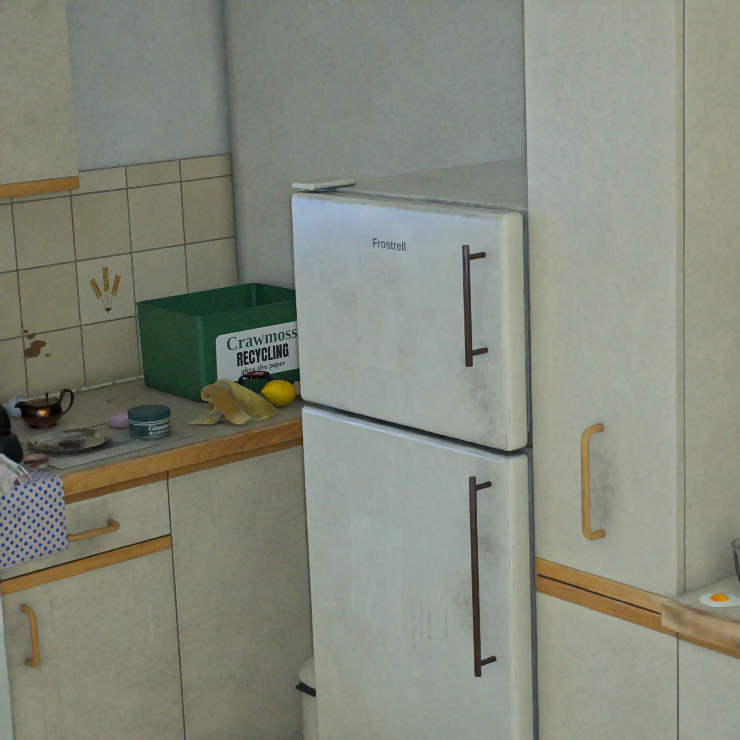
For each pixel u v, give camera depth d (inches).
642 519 105.56
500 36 139.83
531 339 110.17
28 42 140.75
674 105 98.28
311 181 123.40
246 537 149.17
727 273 103.22
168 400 157.90
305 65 159.24
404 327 116.29
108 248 162.74
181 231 167.70
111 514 140.01
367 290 118.57
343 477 124.17
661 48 98.29
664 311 101.43
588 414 107.50
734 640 99.56
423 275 113.94
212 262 170.54
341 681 128.57
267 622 151.99
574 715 113.07
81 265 161.13
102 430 145.55
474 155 144.44
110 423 148.51
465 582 116.00
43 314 159.30
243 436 145.40
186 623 146.36
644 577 106.25
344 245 119.62
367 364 119.93
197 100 167.09
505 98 140.59
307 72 159.20
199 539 146.00
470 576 115.51
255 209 168.82
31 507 133.09
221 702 149.95
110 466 137.43
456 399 113.56
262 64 164.08
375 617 124.12
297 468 151.72
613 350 105.00
